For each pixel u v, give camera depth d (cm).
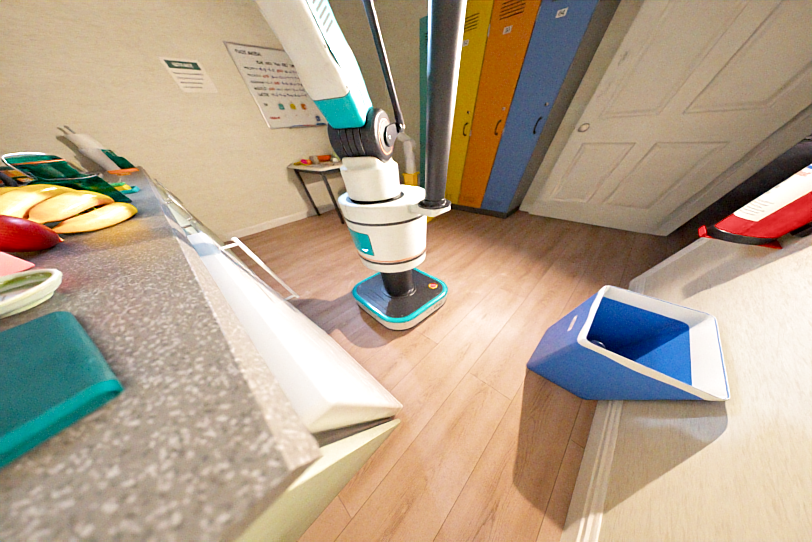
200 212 185.8
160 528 7.4
